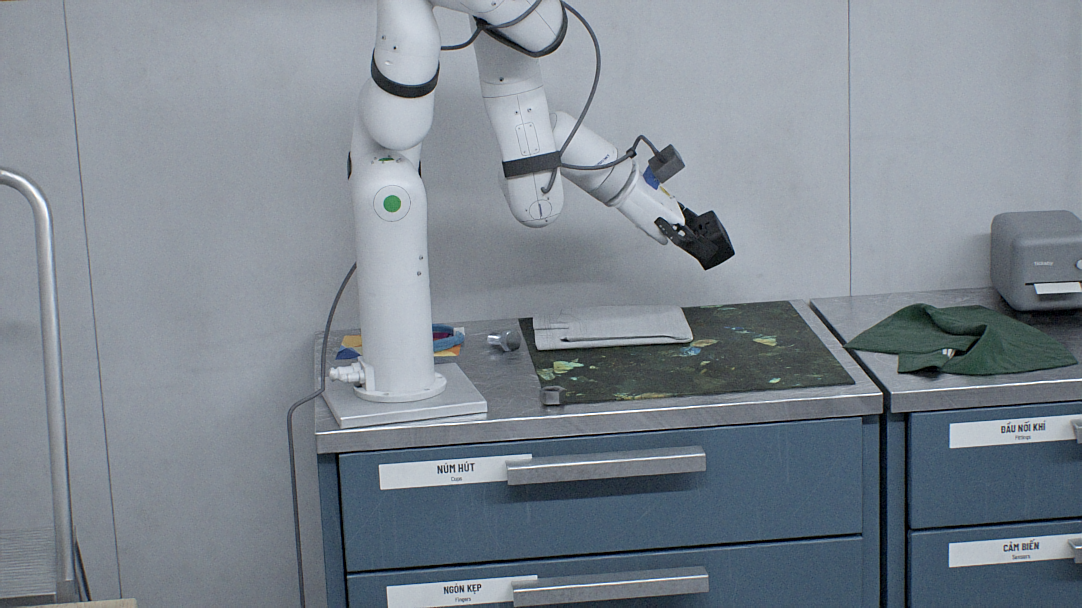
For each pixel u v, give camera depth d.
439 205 3.335
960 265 3.440
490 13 2.836
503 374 3.099
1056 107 3.391
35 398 3.349
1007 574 3.032
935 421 2.965
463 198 3.336
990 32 3.351
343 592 2.963
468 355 3.199
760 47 3.322
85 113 3.248
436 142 3.310
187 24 3.230
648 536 2.966
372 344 2.945
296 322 3.359
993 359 3.041
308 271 3.341
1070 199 3.430
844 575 3.008
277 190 3.305
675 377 3.042
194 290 3.331
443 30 3.269
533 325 3.314
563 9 2.926
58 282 3.307
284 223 3.318
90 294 3.317
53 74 3.229
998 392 2.961
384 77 2.849
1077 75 3.381
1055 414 2.979
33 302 3.311
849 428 2.955
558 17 2.918
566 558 2.968
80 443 3.373
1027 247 3.219
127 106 3.251
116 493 3.399
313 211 3.318
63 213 3.282
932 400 2.955
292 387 3.384
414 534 2.933
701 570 2.969
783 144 3.363
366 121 2.893
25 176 2.882
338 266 3.343
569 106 3.316
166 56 3.239
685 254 3.392
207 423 3.385
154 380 3.360
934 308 3.236
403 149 2.891
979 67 3.363
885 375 3.019
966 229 3.426
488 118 3.309
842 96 3.353
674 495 2.955
